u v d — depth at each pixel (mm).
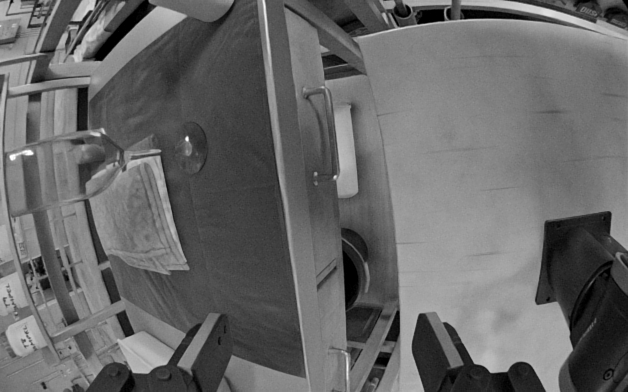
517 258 179
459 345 81
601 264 76
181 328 409
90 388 53
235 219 285
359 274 772
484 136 177
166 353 433
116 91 371
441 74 183
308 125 349
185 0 186
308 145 348
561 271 125
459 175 196
